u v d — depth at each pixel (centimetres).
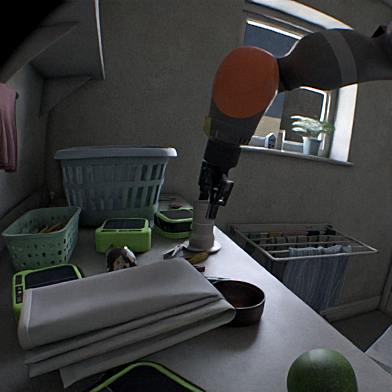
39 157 82.4
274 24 131.2
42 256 42.2
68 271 38.2
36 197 79.9
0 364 22.1
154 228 76.3
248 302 46.3
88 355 22.6
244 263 63.0
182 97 111.9
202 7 95.0
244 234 141.3
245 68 44.9
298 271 130.0
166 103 109.7
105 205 69.7
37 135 75.0
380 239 211.5
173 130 116.4
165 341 27.0
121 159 65.7
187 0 90.1
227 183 56.8
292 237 145.4
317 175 162.2
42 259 42.4
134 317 27.1
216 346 36.2
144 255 59.5
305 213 168.2
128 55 91.6
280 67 54.3
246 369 33.0
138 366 24.4
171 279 33.6
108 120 100.3
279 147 145.1
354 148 167.6
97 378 26.4
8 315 30.5
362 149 171.0
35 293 25.5
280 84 57.3
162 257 59.9
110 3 74.3
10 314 30.9
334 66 44.8
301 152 172.1
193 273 35.5
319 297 145.8
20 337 19.4
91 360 23.3
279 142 144.2
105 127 100.9
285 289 54.1
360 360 36.7
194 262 59.5
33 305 23.8
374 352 58.0
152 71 100.2
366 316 229.2
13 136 37.7
